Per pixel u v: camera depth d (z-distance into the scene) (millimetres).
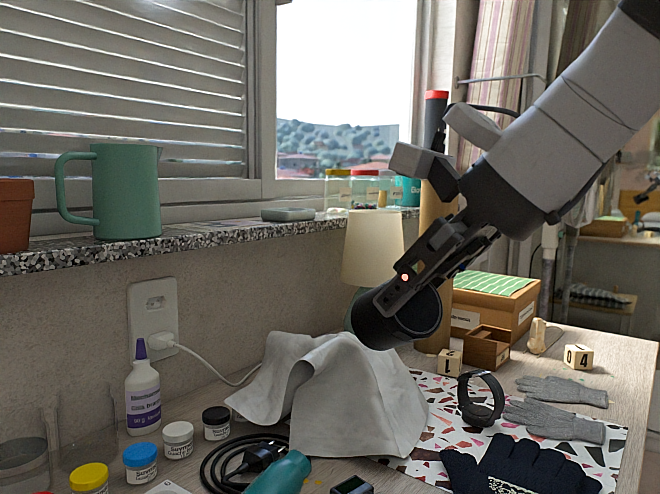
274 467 377
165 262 717
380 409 599
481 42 1488
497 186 366
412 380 721
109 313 653
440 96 1394
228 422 649
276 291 928
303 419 616
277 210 931
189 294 759
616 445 633
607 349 991
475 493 511
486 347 868
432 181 418
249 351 885
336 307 1104
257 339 899
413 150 392
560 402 754
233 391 771
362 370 624
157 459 586
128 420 633
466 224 382
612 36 320
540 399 758
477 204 375
